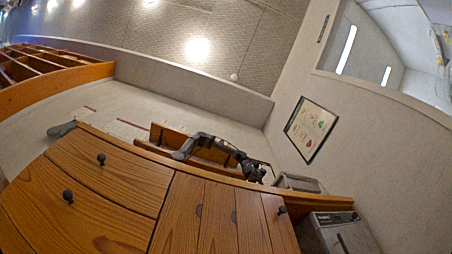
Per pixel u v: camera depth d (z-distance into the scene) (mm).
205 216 354
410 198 308
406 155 423
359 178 715
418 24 772
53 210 146
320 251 358
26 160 383
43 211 122
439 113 221
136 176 374
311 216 495
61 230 128
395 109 558
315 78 1562
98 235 182
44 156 221
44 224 103
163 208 327
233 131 2213
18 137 402
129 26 2167
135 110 1667
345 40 2284
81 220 182
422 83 1677
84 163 307
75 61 1423
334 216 500
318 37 1639
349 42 2221
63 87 1120
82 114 1127
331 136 1112
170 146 1335
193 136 868
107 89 1830
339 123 1059
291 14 2163
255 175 750
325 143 1159
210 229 323
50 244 82
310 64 1731
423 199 222
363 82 857
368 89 801
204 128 1958
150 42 2344
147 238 238
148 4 2022
